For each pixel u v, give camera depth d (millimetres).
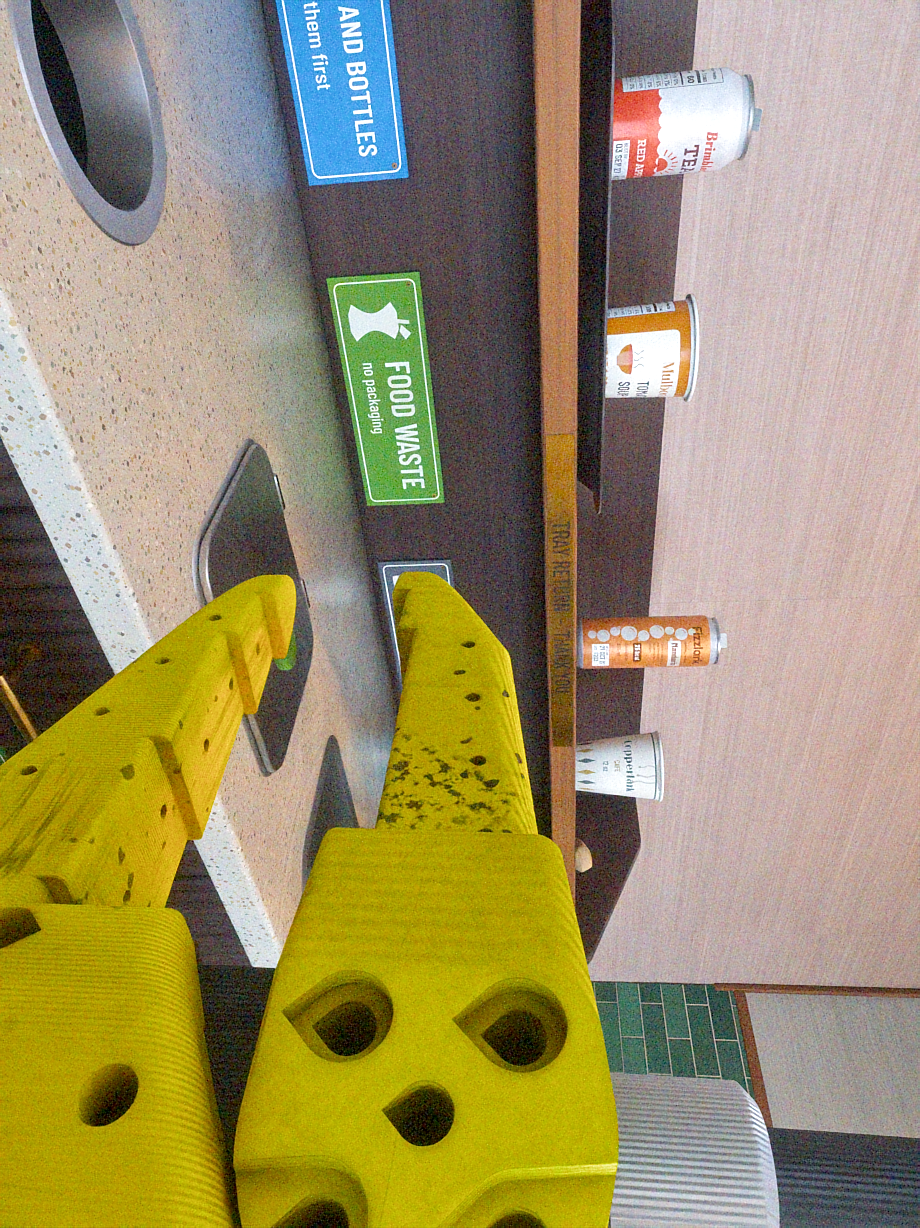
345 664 1059
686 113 613
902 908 1708
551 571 820
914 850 1586
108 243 499
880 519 1137
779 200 897
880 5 789
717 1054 1835
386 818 78
